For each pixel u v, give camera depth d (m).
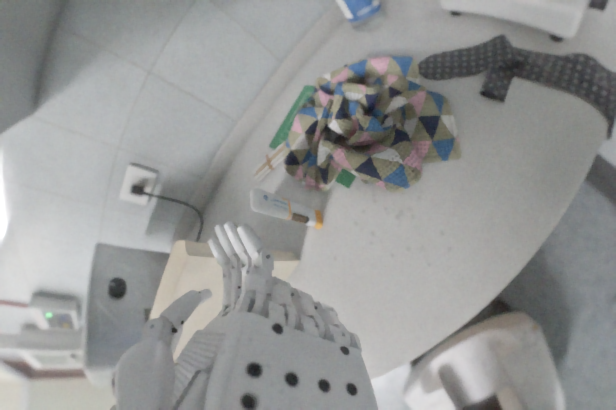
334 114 0.234
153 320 0.078
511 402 0.172
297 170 0.353
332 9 0.363
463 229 0.172
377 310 0.211
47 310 0.373
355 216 0.265
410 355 0.168
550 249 0.463
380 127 0.211
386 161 0.207
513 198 0.139
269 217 0.378
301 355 0.067
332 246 0.276
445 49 0.214
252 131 0.511
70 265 0.423
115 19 0.194
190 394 0.066
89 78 0.231
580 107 0.083
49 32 0.125
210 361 0.077
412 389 0.457
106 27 0.194
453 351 0.457
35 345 0.360
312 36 0.399
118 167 0.379
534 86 0.125
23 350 0.298
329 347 0.080
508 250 0.134
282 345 0.068
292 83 0.452
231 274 0.174
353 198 0.273
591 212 0.339
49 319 0.394
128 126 0.340
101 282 0.277
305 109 0.302
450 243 0.178
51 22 0.116
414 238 0.206
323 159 0.259
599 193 0.314
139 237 0.537
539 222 0.116
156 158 0.427
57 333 0.487
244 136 0.508
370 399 0.057
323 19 0.375
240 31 0.334
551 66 0.103
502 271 0.133
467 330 0.491
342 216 0.278
